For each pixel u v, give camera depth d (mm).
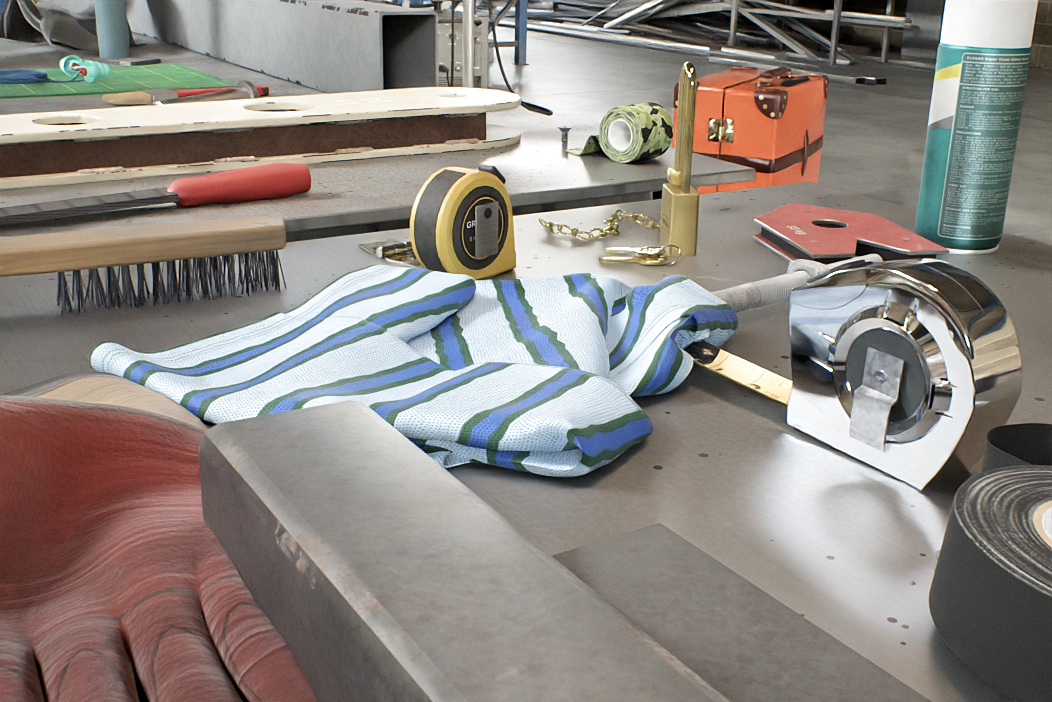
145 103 1463
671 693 251
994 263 832
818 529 450
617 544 415
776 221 869
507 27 14455
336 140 1136
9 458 383
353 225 945
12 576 366
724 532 446
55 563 377
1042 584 329
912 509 467
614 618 278
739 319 696
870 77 9513
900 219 957
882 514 463
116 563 365
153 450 420
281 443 367
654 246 855
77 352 616
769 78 3028
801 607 397
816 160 3278
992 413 468
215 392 536
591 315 625
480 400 512
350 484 341
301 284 743
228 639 334
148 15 2313
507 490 475
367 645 274
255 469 350
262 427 378
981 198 837
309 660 311
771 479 490
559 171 1118
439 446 495
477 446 487
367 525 318
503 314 687
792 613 375
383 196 995
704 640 359
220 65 1905
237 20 1862
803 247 798
